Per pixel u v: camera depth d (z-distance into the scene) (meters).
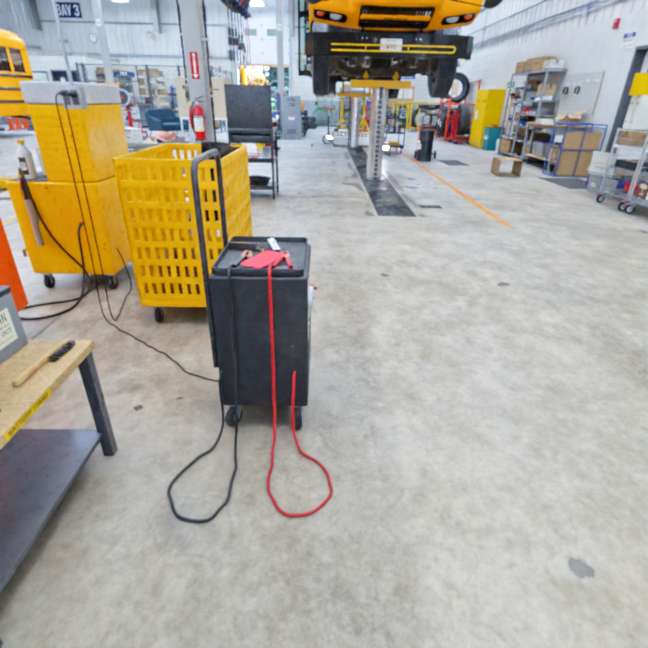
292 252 1.783
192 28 5.318
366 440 1.815
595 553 1.377
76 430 1.660
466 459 1.729
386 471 1.665
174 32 21.209
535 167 9.803
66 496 1.532
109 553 1.344
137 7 20.757
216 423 1.890
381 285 3.344
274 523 1.451
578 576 1.309
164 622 1.171
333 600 1.232
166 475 1.626
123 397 2.040
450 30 6.648
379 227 4.877
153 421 1.894
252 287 1.560
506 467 1.695
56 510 1.479
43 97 2.557
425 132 10.051
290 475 1.638
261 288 1.562
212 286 1.558
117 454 1.716
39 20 20.894
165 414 1.937
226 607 1.209
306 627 1.167
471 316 2.889
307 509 1.503
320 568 1.315
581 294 3.264
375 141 7.539
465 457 1.739
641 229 5.032
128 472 1.635
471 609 1.217
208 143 2.960
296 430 1.861
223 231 1.849
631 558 1.364
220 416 1.932
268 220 5.057
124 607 1.204
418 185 7.381
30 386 1.272
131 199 2.426
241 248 1.793
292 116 14.854
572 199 6.554
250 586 1.262
